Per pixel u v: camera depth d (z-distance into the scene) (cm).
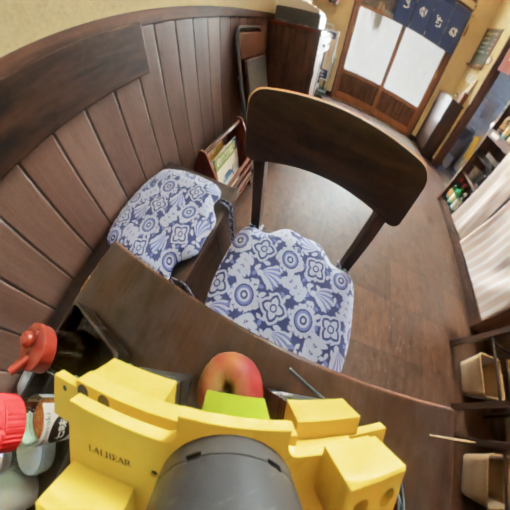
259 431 5.2
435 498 10.3
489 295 83.0
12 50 11.9
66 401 5.1
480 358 66.6
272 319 41.6
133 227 51.0
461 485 44.7
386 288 104.7
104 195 47.4
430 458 12.8
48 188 28.8
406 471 12.4
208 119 90.0
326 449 5.3
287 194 133.8
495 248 86.7
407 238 130.2
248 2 73.9
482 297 88.9
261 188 48.4
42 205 28.2
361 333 89.2
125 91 41.4
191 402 15.2
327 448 5.4
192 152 87.8
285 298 44.5
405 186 31.2
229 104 103.7
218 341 18.6
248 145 39.1
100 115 37.0
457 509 38.6
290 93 31.8
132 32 33.2
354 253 49.1
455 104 161.1
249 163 117.9
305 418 7.8
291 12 92.3
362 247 46.7
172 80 57.1
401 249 123.1
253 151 40.3
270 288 45.3
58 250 35.2
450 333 91.8
